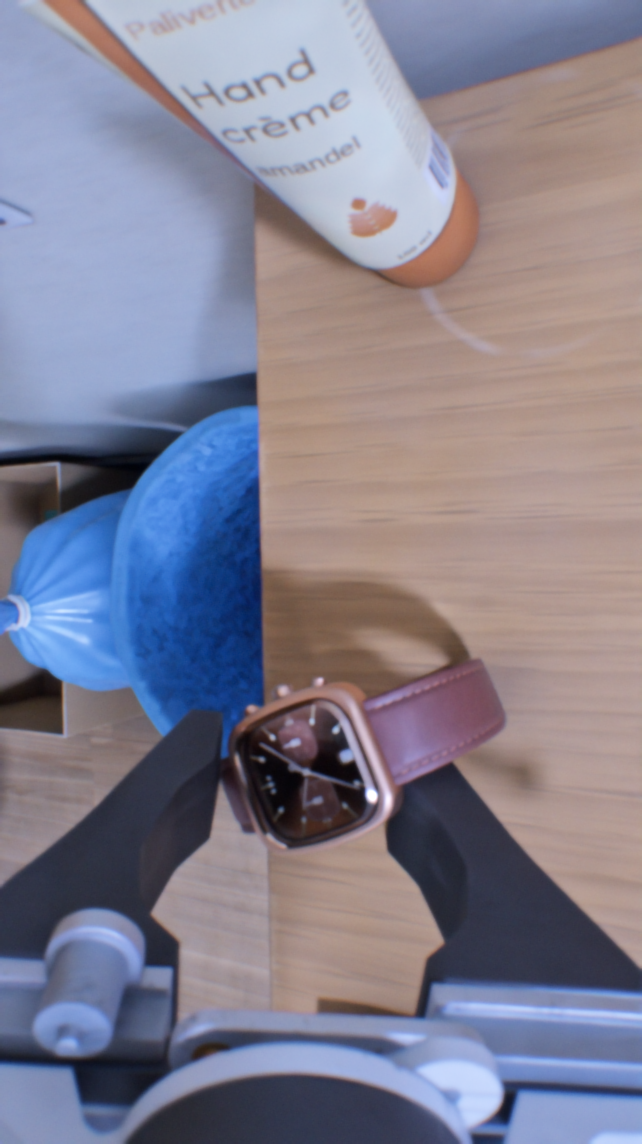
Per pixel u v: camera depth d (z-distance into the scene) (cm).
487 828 18.4
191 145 31.3
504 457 24.8
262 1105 10.9
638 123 22.9
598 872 23.9
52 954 13.7
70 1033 12.4
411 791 19.6
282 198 20.2
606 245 23.3
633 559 23.2
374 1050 12.5
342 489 27.3
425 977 15.0
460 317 25.3
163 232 39.8
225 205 36.8
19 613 86.1
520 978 14.9
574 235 23.7
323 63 15.6
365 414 26.9
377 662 26.9
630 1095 14.0
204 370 70.3
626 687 23.4
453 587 25.6
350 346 27.0
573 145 23.7
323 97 16.4
